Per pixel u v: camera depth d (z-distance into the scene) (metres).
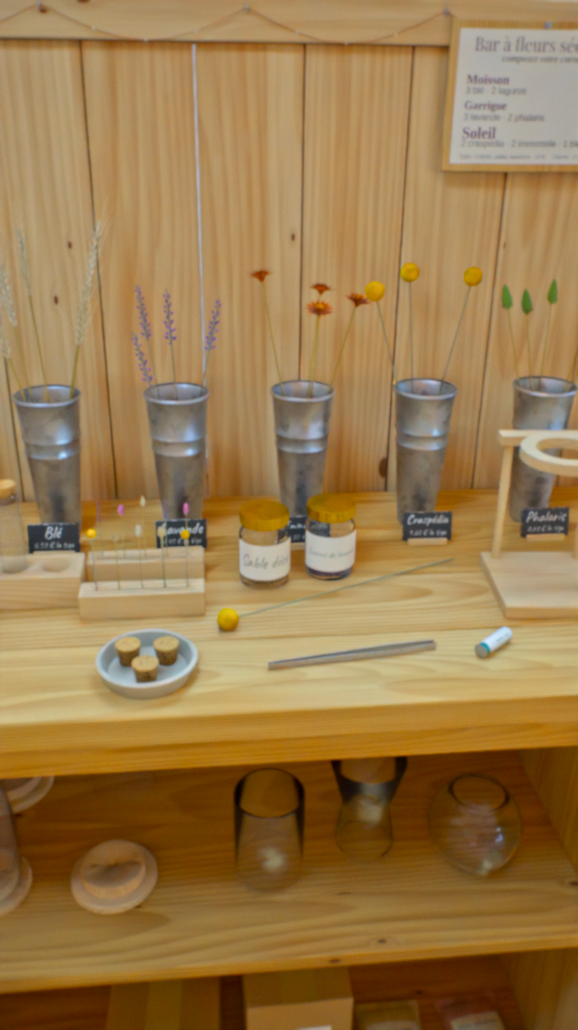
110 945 1.042
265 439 1.255
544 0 1.038
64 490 1.104
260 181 1.105
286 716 0.832
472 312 1.204
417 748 0.910
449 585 1.044
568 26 1.044
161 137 1.072
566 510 1.148
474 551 1.123
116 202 1.099
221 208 1.114
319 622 0.967
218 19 1.013
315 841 1.192
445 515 1.132
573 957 1.166
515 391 1.135
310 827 1.214
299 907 1.094
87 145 1.070
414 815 1.237
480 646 0.905
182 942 1.047
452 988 1.423
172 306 1.161
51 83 1.035
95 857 1.127
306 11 1.019
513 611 0.973
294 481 1.129
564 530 1.154
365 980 1.434
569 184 1.143
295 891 1.116
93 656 0.904
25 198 1.087
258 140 1.084
